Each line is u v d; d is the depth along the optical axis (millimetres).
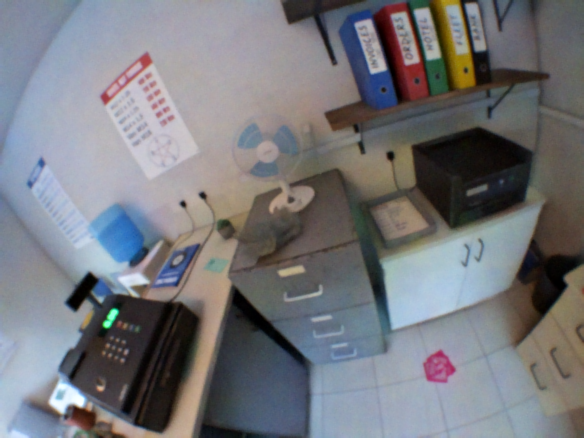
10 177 1130
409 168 1058
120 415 334
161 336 538
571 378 330
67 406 362
